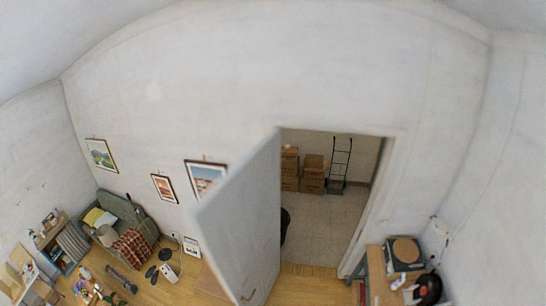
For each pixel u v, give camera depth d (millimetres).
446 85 817
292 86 1109
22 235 842
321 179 3509
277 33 960
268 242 1481
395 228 1486
